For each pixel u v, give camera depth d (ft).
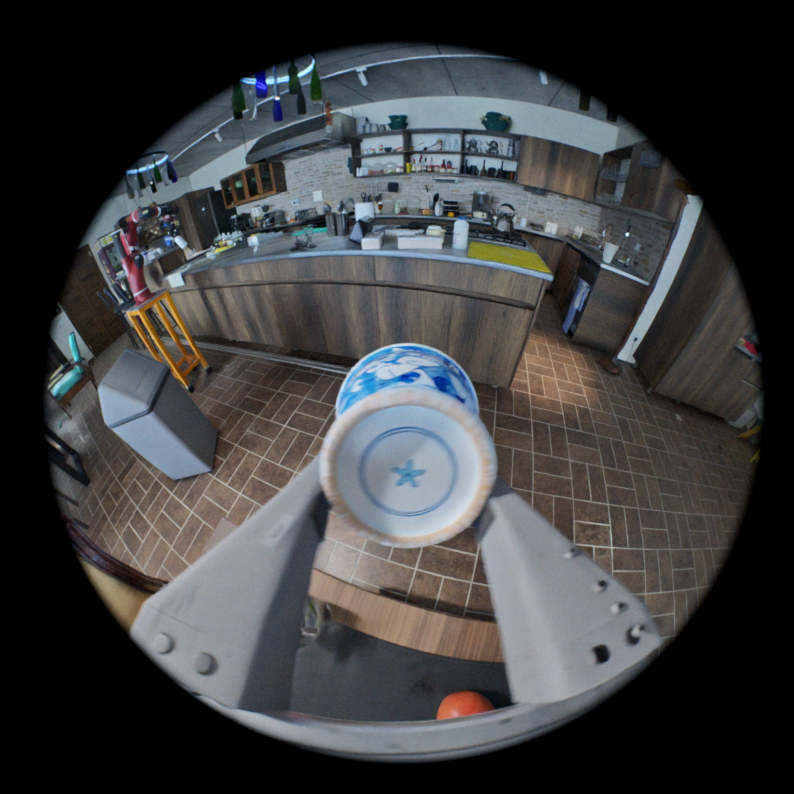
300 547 0.172
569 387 5.715
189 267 5.488
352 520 0.233
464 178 8.648
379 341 5.393
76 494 3.005
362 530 0.234
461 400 0.373
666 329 4.616
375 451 0.236
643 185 3.307
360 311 4.937
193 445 3.677
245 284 5.331
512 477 4.117
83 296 6.492
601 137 4.782
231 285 5.466
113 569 0.852
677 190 2.493
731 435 4.085
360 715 0.605
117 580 0.863
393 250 3.759
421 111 6.517
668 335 4.536
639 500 3.454
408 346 0.516
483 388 5.689
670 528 2.886
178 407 3.447
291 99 4.826
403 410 0.227
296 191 10.783
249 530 0.168
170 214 3.795
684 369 4.228
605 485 3.802
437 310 4.416
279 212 11.524
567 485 3.907
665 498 3.344
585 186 6.287
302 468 4.295
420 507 0.244
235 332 6.696
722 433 4.209
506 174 7.640
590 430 4.742
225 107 3.739
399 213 9.434
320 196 10.850
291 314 5.520
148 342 4.564
